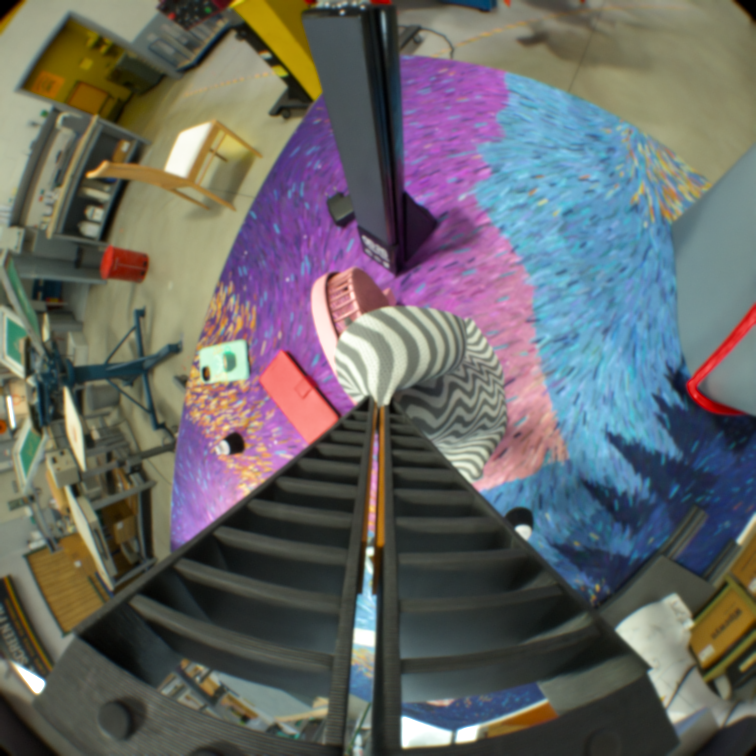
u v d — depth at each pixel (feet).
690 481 0.864
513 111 0.956
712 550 0.762
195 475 1.991
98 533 2.501
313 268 1.425
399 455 0.228
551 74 2.512
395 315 0.426
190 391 1.874
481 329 1.196
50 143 3.030
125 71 4.401
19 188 2.773
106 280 7.432
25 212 3.733
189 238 5.473
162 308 6.028
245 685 2.716
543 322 1.101
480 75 0.954
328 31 0.268
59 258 6.270
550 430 1.139
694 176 0.628
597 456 1.067
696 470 0.848
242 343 1.593
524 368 1.153
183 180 3.441
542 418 1.147
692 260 0.668
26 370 3.293
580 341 1.052
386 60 0.330
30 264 4.565
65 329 8.029
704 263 0.590
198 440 1.908
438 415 0.576
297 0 0.704
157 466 6.977
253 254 1.548
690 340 0.767
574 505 1.120
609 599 1.041
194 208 5.366
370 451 0.231
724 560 0.654
